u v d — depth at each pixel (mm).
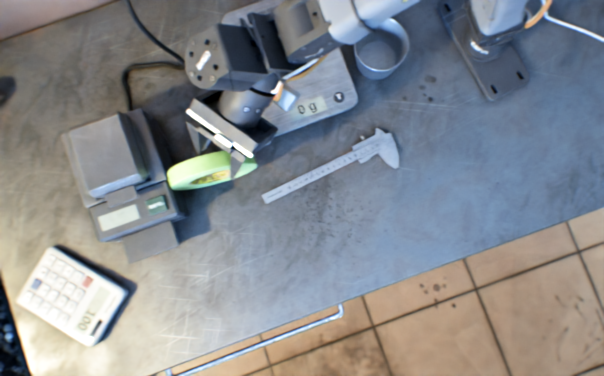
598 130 913
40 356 885
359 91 924
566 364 1711
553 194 903
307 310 888
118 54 933
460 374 1711
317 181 909
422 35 932
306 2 608
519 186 905
